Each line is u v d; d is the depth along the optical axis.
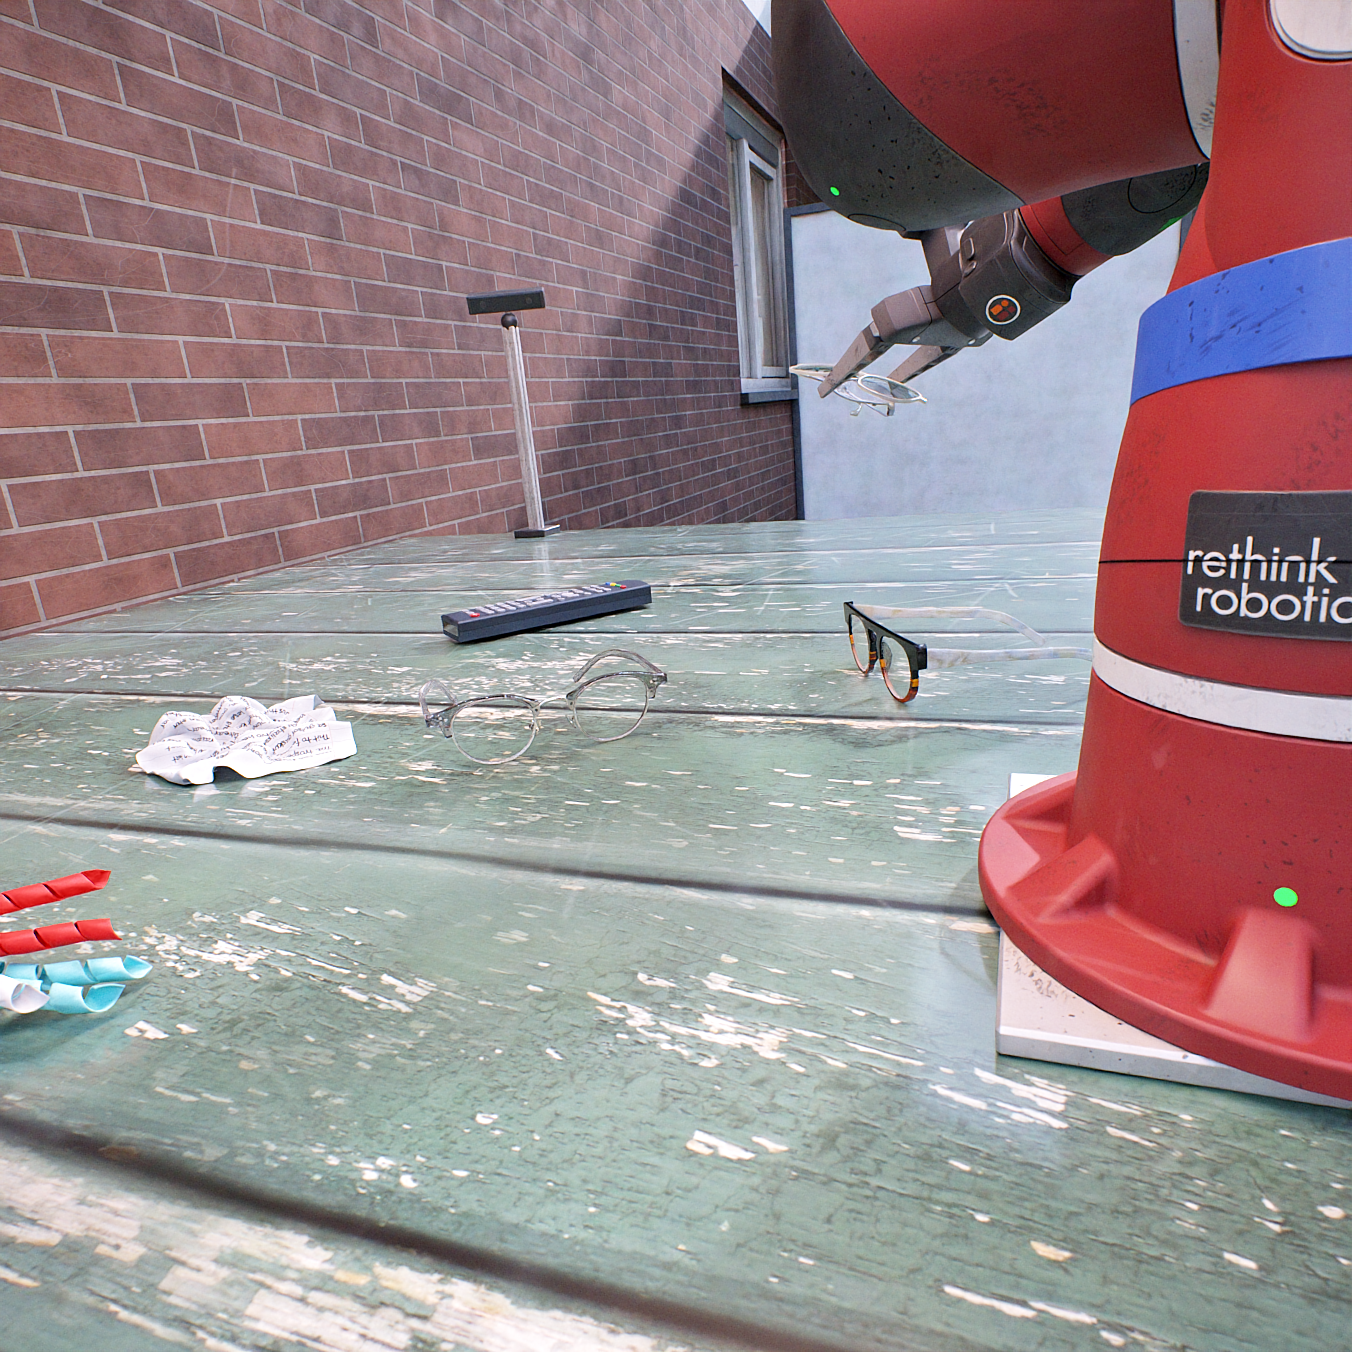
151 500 1.397
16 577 1.215
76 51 1.284
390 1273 0.218
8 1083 0.298
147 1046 0.309
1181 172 0.569
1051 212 0.616
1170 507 0.261
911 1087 0.259
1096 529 1.137
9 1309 0.219
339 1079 0.284
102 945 0.376
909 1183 0.229
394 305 1.917
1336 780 0.242
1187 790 0.269
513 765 0.531
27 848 0.479
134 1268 0.226
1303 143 0.225
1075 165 0.354
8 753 0.641
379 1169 0.248
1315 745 0.243
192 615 1.118
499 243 2.288
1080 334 4.532
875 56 0.351
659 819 0.443
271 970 0.347
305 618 1.034
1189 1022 0.248
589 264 2.752
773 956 0.326
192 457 1.463
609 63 2.858
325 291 1.730
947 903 0.349
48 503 1.253
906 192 0.384
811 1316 0.198
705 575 1.073
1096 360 4.541
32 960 0.370
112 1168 0.258
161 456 1.411
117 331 1.342
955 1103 0.252
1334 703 0.238
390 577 1.276
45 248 1.246
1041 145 0.347
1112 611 0.291
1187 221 4.245
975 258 0.661
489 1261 0.218
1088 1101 0.249
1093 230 0.607
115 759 0.607
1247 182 0.240
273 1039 0.306
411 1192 0.240
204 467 1.484
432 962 0.342
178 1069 0.296
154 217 1.396
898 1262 0.209
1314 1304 0.192
